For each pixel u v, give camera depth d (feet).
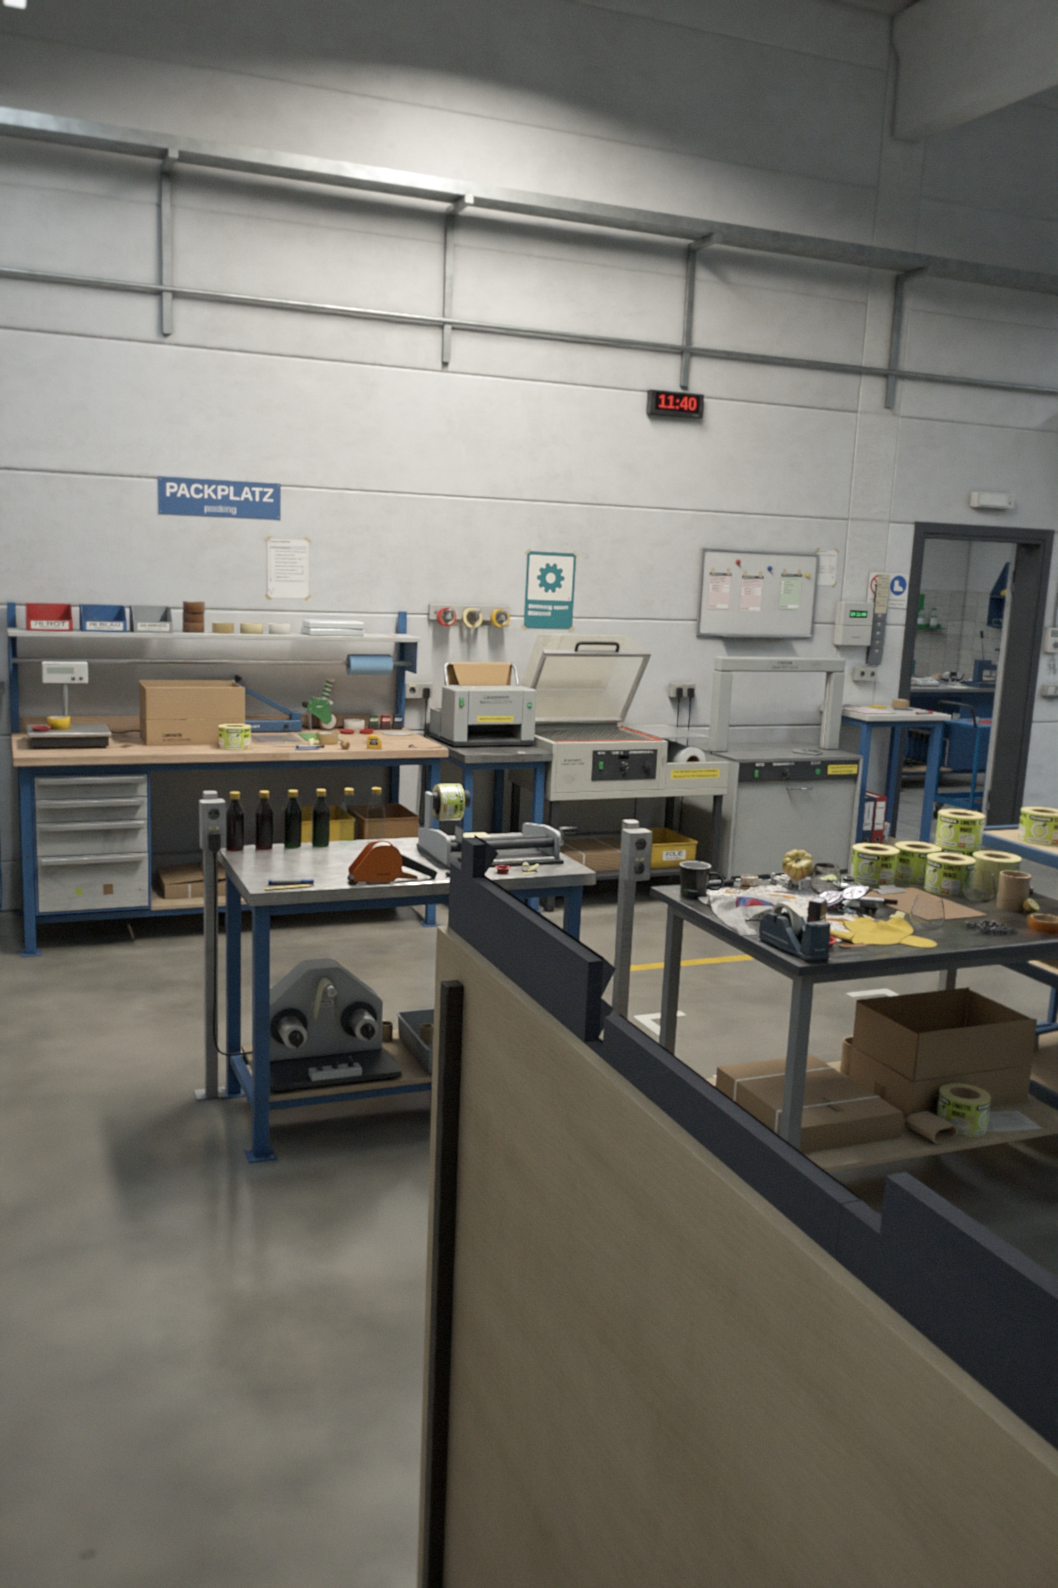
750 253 23.493
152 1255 10.955
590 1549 4.934
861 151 23.951
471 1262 6.118
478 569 22.673
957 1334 3.050
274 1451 8.649
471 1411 6.190
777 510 24.731
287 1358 9.644
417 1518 8.104
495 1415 5.877
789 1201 3.694
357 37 20.243
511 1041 5.534
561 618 23.447
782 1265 3.629
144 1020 16.301
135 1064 14.923
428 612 22.450
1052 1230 12.019
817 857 24.374
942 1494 3.028
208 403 20.441
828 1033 16.867
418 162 20.959
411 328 21.427
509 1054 5.561
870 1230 3.348
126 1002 16.907
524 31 21.201
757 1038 16.581
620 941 13.085
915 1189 3.214
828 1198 3.516
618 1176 4.596
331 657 21.976
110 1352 9.626
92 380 19.740
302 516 21.338
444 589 22.507
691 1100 4.208
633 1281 4.512
